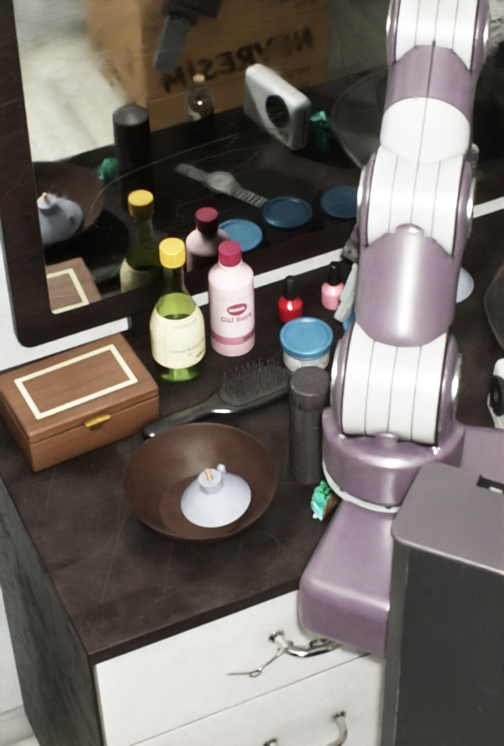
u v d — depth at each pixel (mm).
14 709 2799
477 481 1411
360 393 1579
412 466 1612
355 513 1654
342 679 2255
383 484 1627
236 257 2209
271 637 2122
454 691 1473
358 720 2338
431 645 1444
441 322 1586
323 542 1635
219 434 2153
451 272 1586
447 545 1366
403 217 1567
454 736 1516
